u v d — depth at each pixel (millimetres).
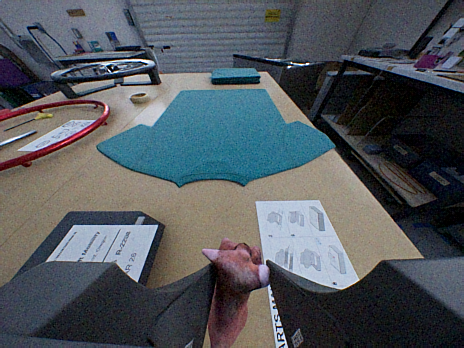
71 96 662
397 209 1116
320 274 174
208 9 1751
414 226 1012
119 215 159
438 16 1120
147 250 132
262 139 385
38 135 430
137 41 2023
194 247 200
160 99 637
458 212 878
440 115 1170
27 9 1722
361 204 243
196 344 63
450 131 1114
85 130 394
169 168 310
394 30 1492
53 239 140
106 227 148
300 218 227
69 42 2008
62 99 670
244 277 84
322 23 1887
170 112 522
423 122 1285
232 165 312
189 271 180
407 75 861
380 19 1632
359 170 1434
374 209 236
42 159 346
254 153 342
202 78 902
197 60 2191
